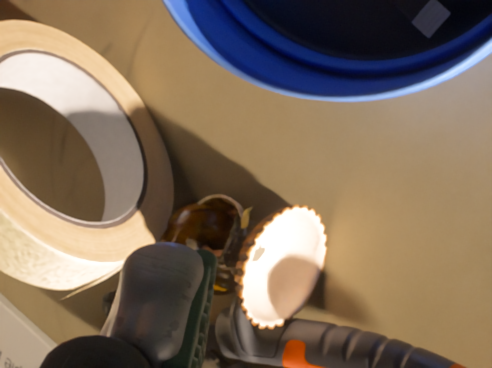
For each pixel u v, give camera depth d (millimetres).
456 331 342
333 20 351
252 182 384
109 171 402
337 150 361
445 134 335
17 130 456
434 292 346
